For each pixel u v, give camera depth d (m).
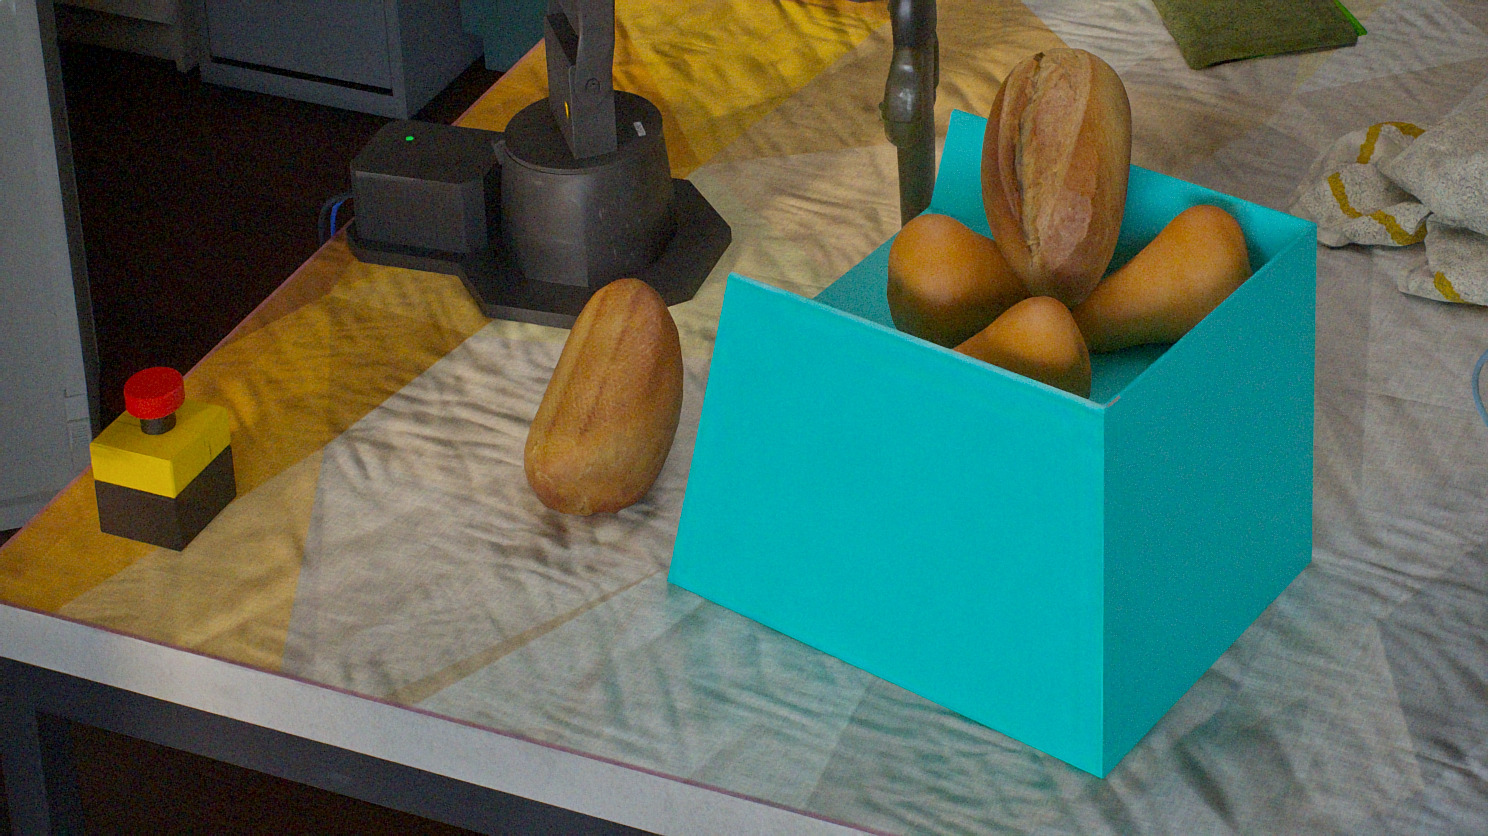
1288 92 2.626
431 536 2.162
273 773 2.085
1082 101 2.001
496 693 2.010
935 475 1.921
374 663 2.045
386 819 3.598
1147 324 1.996
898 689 1.987
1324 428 2.203
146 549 2.171
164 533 2.165
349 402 2.314
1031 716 1.923
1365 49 2.682
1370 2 2.757
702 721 1.972
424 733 2.001
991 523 1.903
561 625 2.066
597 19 2.367
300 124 5.064
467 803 2.019
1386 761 1.899
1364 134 2.504
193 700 2.080
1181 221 1.996
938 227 2.006
